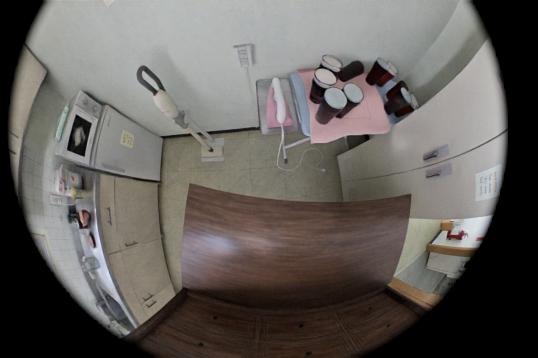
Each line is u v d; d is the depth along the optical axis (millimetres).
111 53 366
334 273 267
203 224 366
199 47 506
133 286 324
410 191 373
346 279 245
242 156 1325
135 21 297
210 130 1351
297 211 369
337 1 320
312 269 287
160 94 578
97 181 486
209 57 567
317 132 528
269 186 1210
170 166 1321
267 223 362
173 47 473
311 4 352
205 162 1322
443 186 185
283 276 286
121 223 584
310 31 467
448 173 171
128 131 880
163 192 1218
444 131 209
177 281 805
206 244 340
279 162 1284
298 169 1248
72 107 354
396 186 478
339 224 338
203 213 380
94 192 437
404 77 650
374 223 317
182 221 1106
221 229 360
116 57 400
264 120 591
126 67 479
